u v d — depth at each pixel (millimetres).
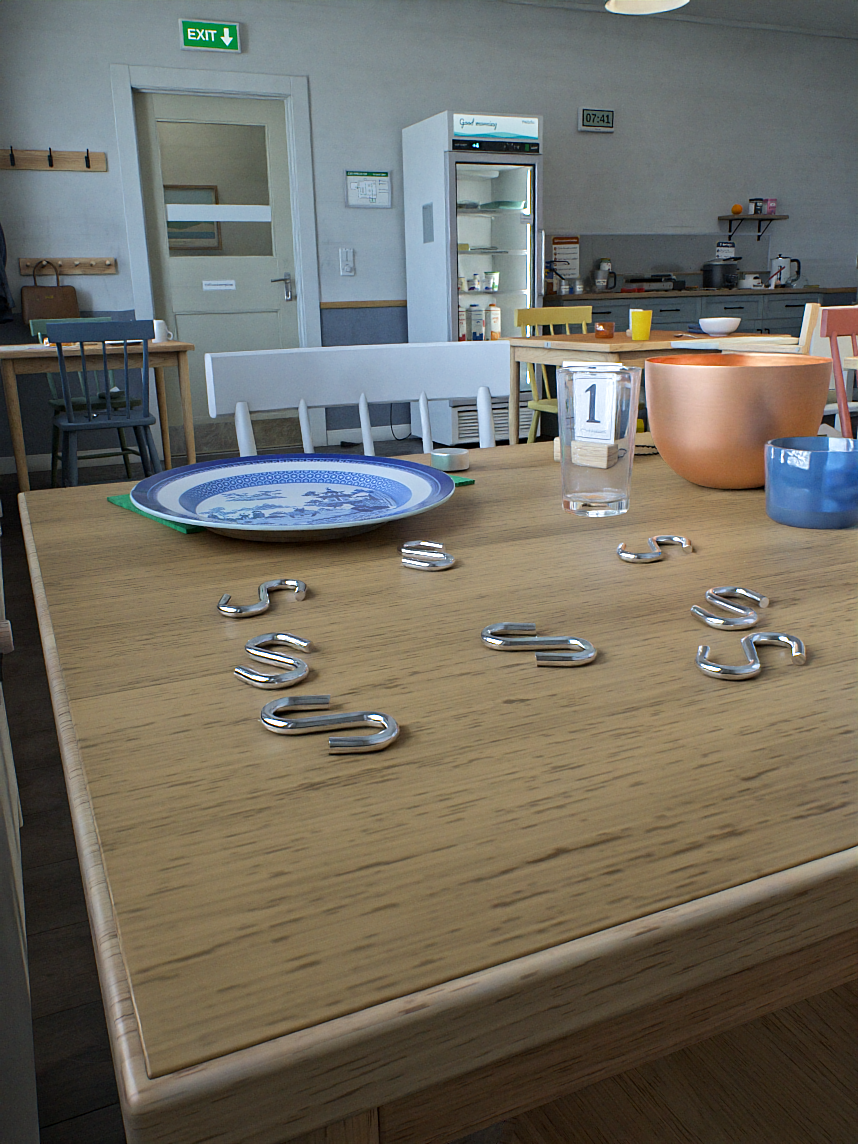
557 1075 319
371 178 5916
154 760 367
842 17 6663
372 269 6061
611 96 6447
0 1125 500
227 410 1174
